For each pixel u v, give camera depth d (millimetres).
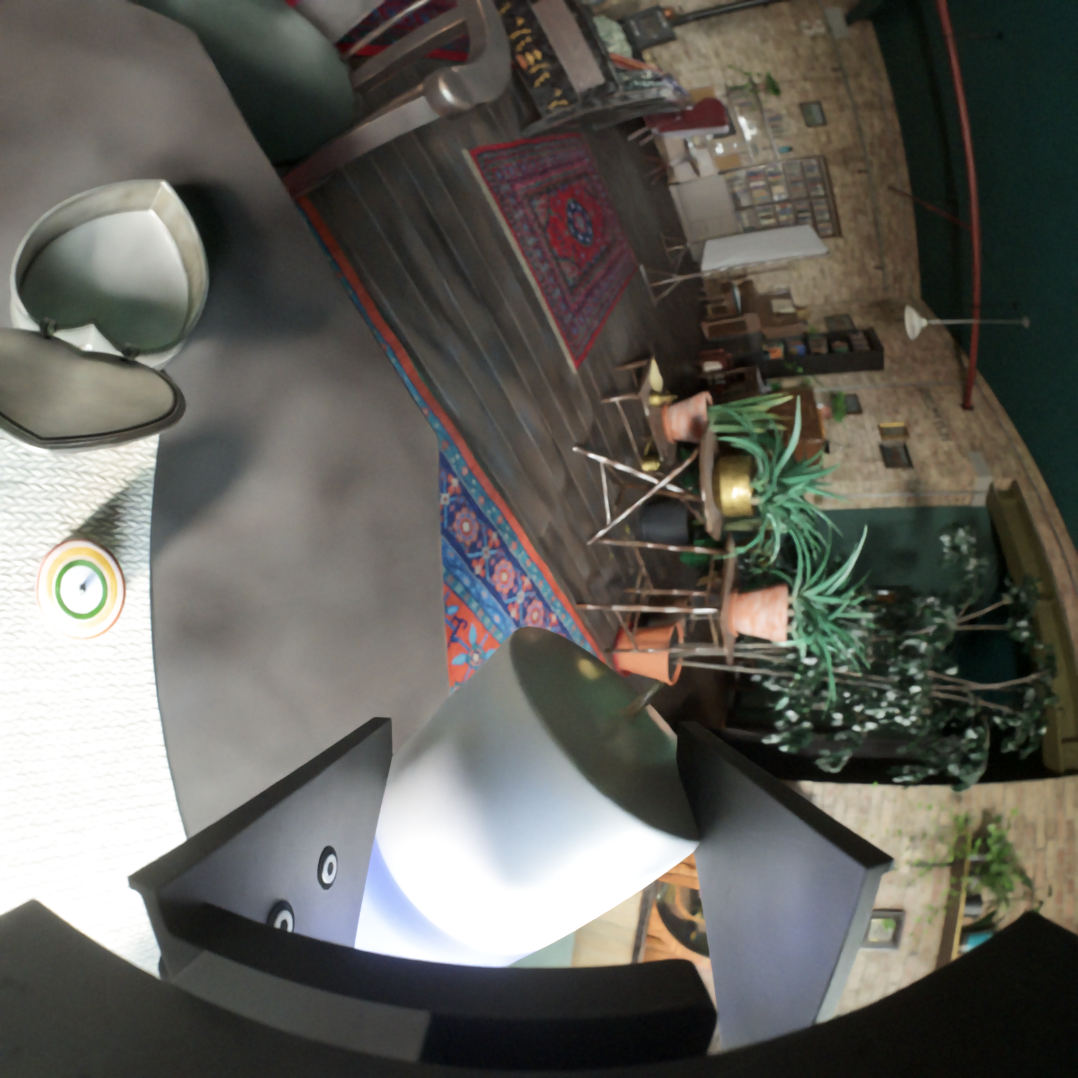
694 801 86
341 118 494
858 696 1896
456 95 354
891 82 2566
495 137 1606
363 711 293
